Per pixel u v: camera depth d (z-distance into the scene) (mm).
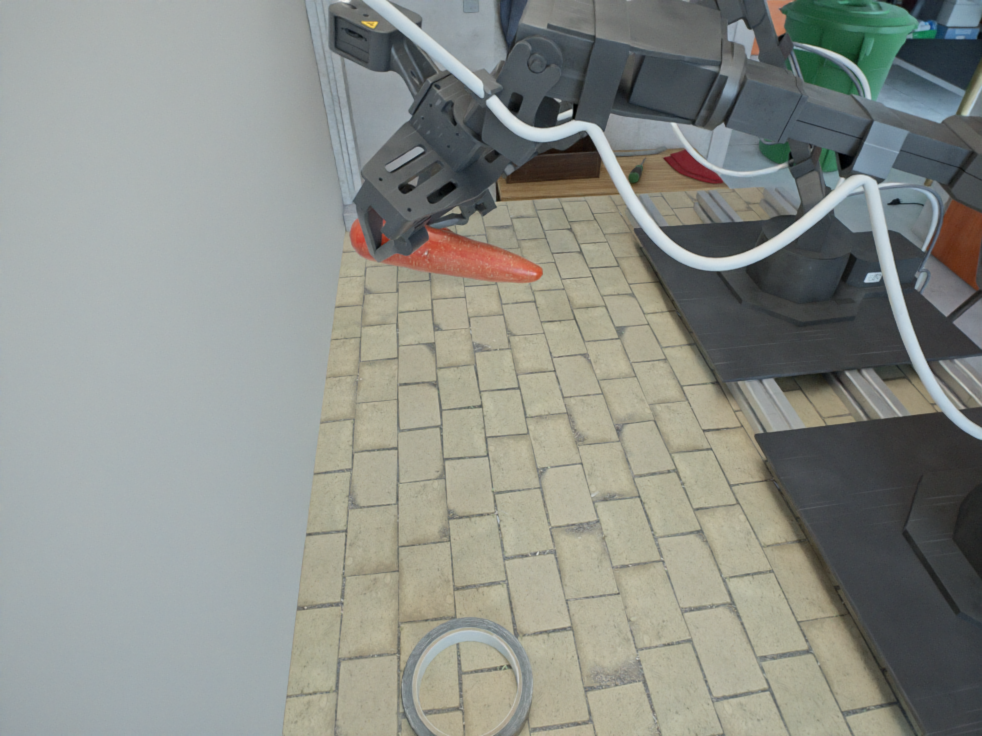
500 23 1742
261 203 567
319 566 593
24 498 217
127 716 268
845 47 2619
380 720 489
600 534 623
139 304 318
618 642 539
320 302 809
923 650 487
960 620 506
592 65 300
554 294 946
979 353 775
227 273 458
